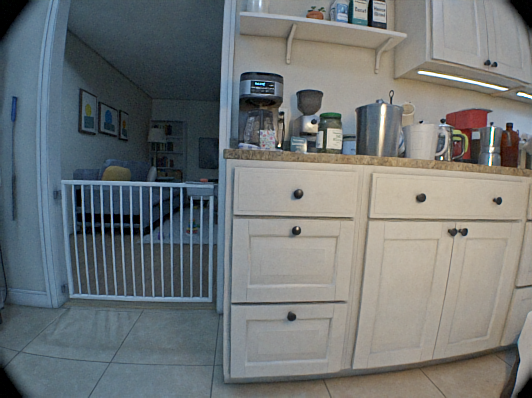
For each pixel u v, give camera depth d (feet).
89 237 10.029
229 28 4.569
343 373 3.578
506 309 3.507
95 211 10.247
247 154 2.823
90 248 8.703
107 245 9.174
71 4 7.394
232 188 2.858
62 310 4.770
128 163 12.974
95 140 12.118
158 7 8.107
